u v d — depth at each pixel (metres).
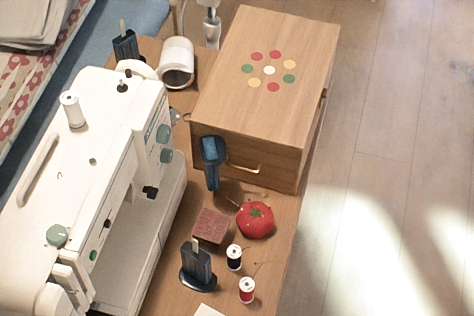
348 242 1.926
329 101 2.239
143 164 0.958
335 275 1.864
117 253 0.991
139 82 0.940
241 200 1.152
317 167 2.080
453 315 1.797
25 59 1.453
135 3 1.735
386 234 1.942
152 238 1.006
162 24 1.832
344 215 1.979
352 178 2.057
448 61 2.351
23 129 1.500
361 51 2.377
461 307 1.811
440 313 1.800
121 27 1.241
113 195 0.872
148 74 0.981
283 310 1.803
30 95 1.414
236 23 1.198
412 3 2.528
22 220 0.803
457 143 2.138
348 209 1.991
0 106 1.374
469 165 2.088
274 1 2.530
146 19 1.728
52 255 0.776
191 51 1.292
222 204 1.147
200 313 1.030
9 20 1.463
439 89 2.273
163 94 0.956
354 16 2.484
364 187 2.037
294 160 1.067
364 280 1.856
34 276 0.760
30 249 0.780
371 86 2.280
